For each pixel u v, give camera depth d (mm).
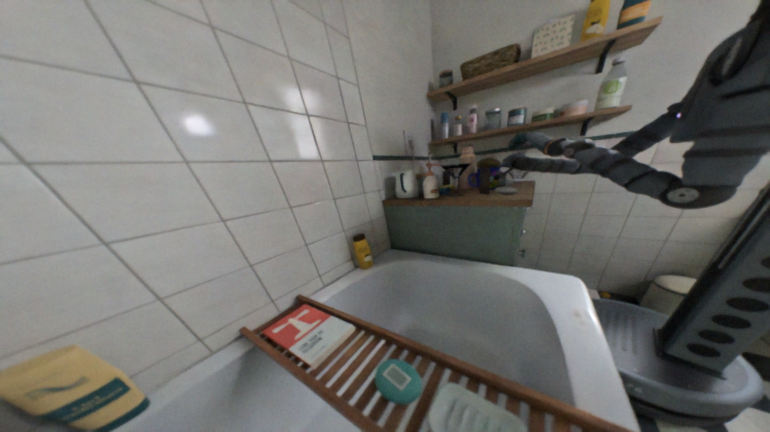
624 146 622
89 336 309
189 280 394
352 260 768
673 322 609
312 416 588
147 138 327
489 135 1007
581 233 1080
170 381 384
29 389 247
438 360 357
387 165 862
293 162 528
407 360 371
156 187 342
